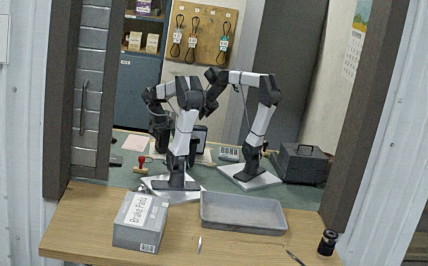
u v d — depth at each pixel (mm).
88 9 1543
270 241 1596
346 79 2313
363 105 1557
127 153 2093
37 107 1500
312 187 2076
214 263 1424
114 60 1612
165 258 1406
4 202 1606
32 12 1379
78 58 1605
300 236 1657
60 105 1476
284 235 1648
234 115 3323
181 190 1810
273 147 3060
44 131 1506
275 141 3044
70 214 1538
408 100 1552
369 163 1636
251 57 2928
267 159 2303
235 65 3621
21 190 1612
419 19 1427
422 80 1523
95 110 1681
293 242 1611
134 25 4777
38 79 1465
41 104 1497
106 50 1599
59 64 1426
